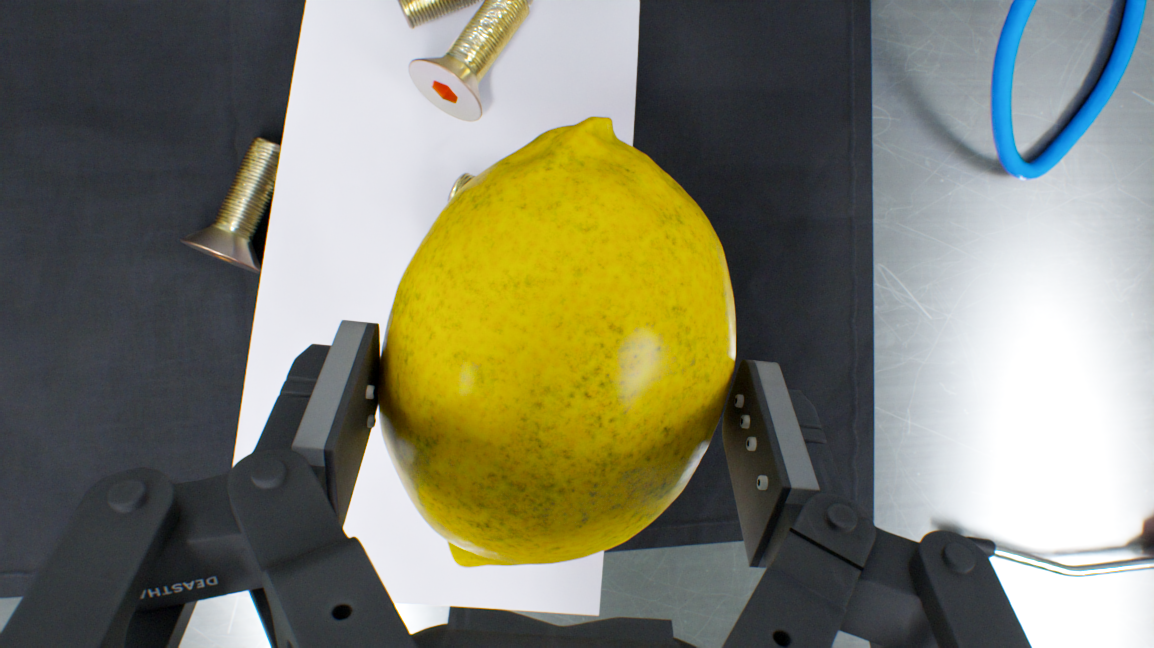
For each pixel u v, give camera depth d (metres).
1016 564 0.379
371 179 0.293
